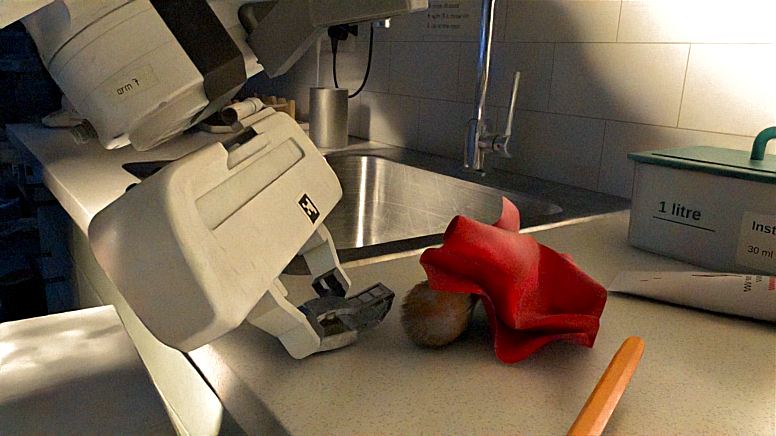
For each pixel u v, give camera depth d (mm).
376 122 1251
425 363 344
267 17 294
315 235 383
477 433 281
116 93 286
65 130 1217
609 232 638
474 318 408
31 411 253
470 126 909
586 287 368
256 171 339
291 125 405
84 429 243
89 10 278
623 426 292
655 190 556
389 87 1201
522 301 365
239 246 285
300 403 299
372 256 514
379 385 319
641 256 561
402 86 1168
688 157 547
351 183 1078
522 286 350
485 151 903
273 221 324
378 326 389
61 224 1065
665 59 744
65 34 281
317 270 389
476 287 346
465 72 1025
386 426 284
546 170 911
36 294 2214
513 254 346
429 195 955
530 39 907
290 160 385
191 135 1226
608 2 797
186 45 292
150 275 253
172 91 289
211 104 318
